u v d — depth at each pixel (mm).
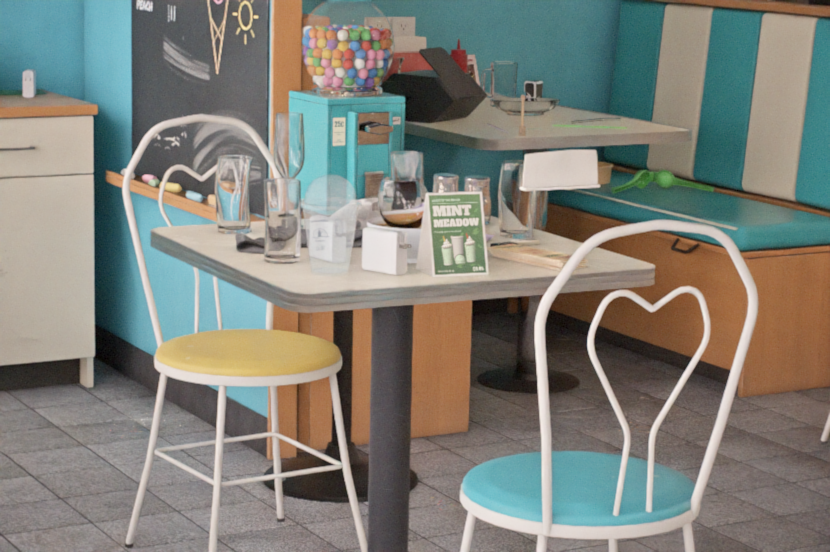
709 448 3141
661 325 6085
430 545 4357
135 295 5743
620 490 3071
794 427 5423
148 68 5517
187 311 5414
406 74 5714
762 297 5712
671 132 5605
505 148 5349
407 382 3673
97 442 5118
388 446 3680
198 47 5206
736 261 3039
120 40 5709
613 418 5474
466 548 3349
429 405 5229
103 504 4597
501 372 5936
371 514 3719
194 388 5387
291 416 4999
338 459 4781
